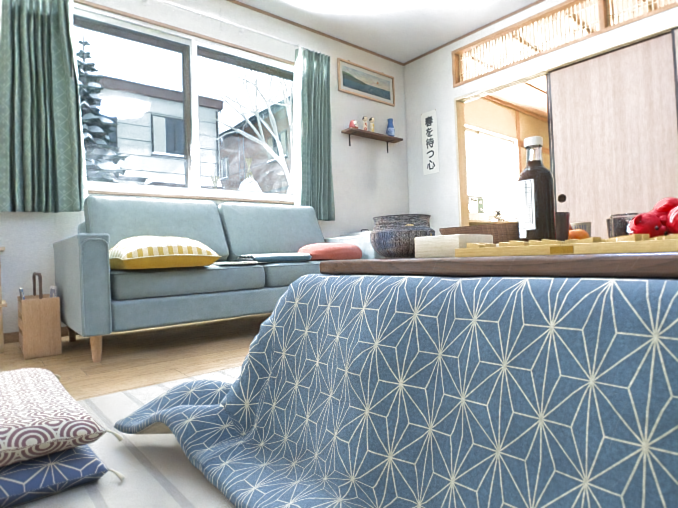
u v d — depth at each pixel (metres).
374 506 0.609
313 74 3.557
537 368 0.510
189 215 2.576
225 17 3.223
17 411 0.793
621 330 0.457
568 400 0.472
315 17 3.561
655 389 0.413
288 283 2.406
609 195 3.106
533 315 0.536
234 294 2.188
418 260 0.762
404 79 4.505
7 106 2.261
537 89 5.310
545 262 0.596
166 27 2.938
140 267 1.861
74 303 1.841
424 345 0.646
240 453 0.822
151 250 1.894
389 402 0.647
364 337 0.709
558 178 3.382
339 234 3.885
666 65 2.810
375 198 4.189
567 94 3.309
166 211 2.501
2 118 2.257
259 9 3.403
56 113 2.413
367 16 3.574
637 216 1.050
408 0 3.360
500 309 0.572
